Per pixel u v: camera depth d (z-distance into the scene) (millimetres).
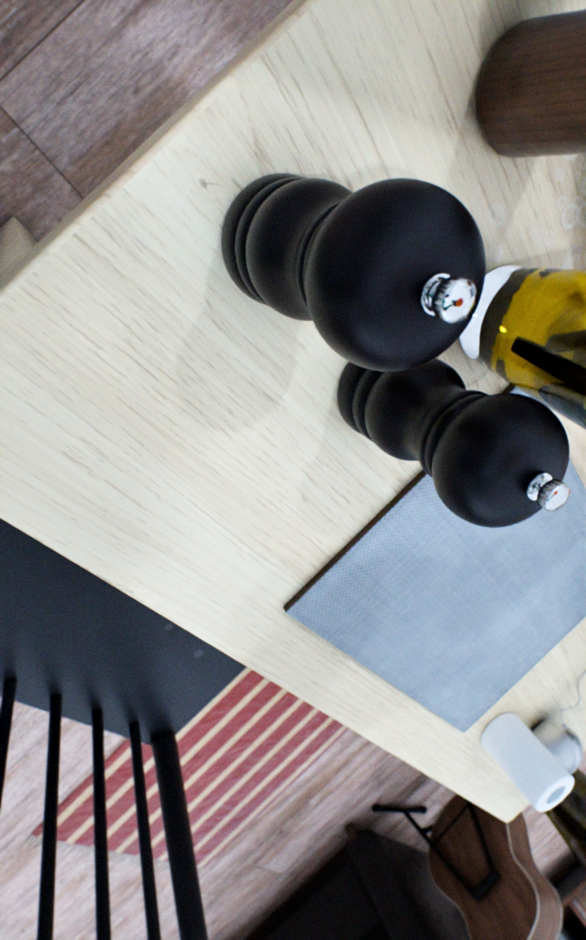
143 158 223
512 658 510
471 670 490
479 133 275
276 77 229
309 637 392
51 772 610
